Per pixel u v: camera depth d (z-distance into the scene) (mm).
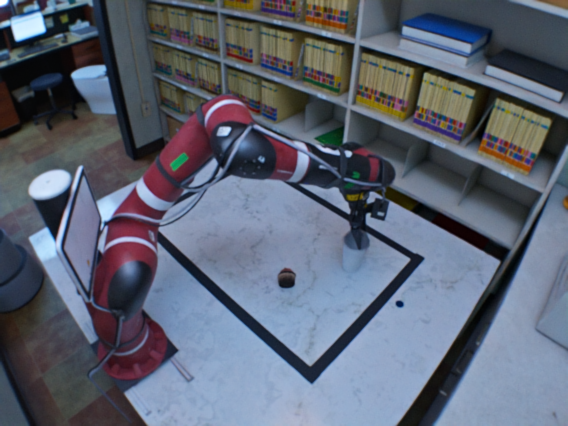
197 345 1059
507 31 1300
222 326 1113
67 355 1707
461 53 1224
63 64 3996
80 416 1474
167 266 1289
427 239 1422
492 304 1730
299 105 2197
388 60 1433
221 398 938
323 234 1434
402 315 1154
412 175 1750
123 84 2680
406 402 933
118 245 806
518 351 849
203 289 1218
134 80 2736
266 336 1091
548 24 1175
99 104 3725
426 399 1603
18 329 1788
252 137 689
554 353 836
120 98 2706
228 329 1105
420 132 1466
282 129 2060
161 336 1031
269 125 2103
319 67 1692
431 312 1161
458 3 1380
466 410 741
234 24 1937
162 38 2488
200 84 2434
